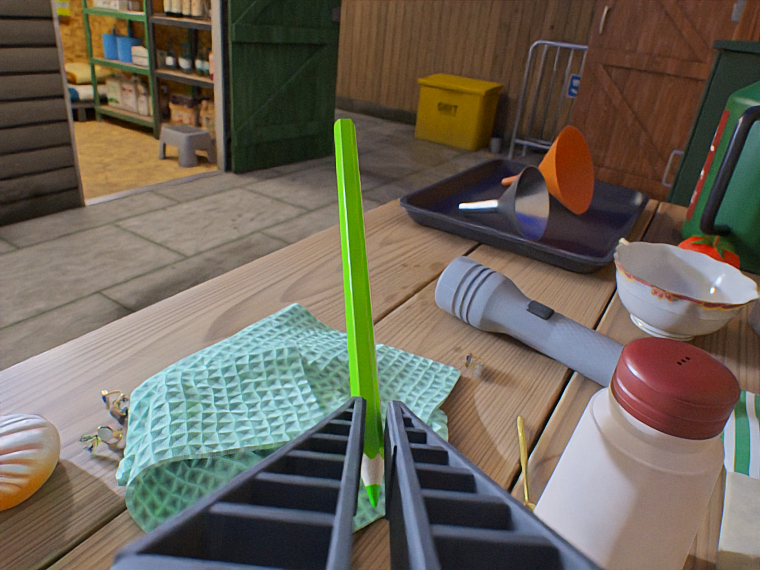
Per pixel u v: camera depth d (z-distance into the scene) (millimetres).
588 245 565
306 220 3001
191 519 76
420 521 83
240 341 314
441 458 127
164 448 214
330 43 3851
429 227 573
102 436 258
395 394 307
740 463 274
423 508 89
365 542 227
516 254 530
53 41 2456
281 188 3462
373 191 3601
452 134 5065
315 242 506
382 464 173
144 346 334
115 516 228
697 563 232
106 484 239
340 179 237
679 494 170
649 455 171
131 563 62
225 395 257
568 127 646
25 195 2575
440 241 541
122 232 2610
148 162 3679
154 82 4019
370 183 3759
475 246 541
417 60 5570
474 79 5189
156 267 2322
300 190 3464
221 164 3632
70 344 327
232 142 3517
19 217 2583
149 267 2315
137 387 279
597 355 332
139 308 2014
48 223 2617
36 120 2507
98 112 4543
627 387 175
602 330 411
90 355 320
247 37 3286
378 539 229
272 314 384
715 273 430
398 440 131
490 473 269
